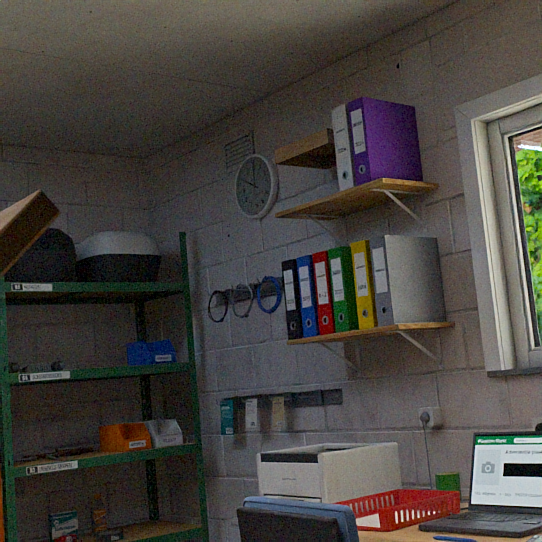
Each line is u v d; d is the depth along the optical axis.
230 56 3.612
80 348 4.630
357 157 3.252
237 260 4.340
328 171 3.822
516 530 2.272
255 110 4.239
